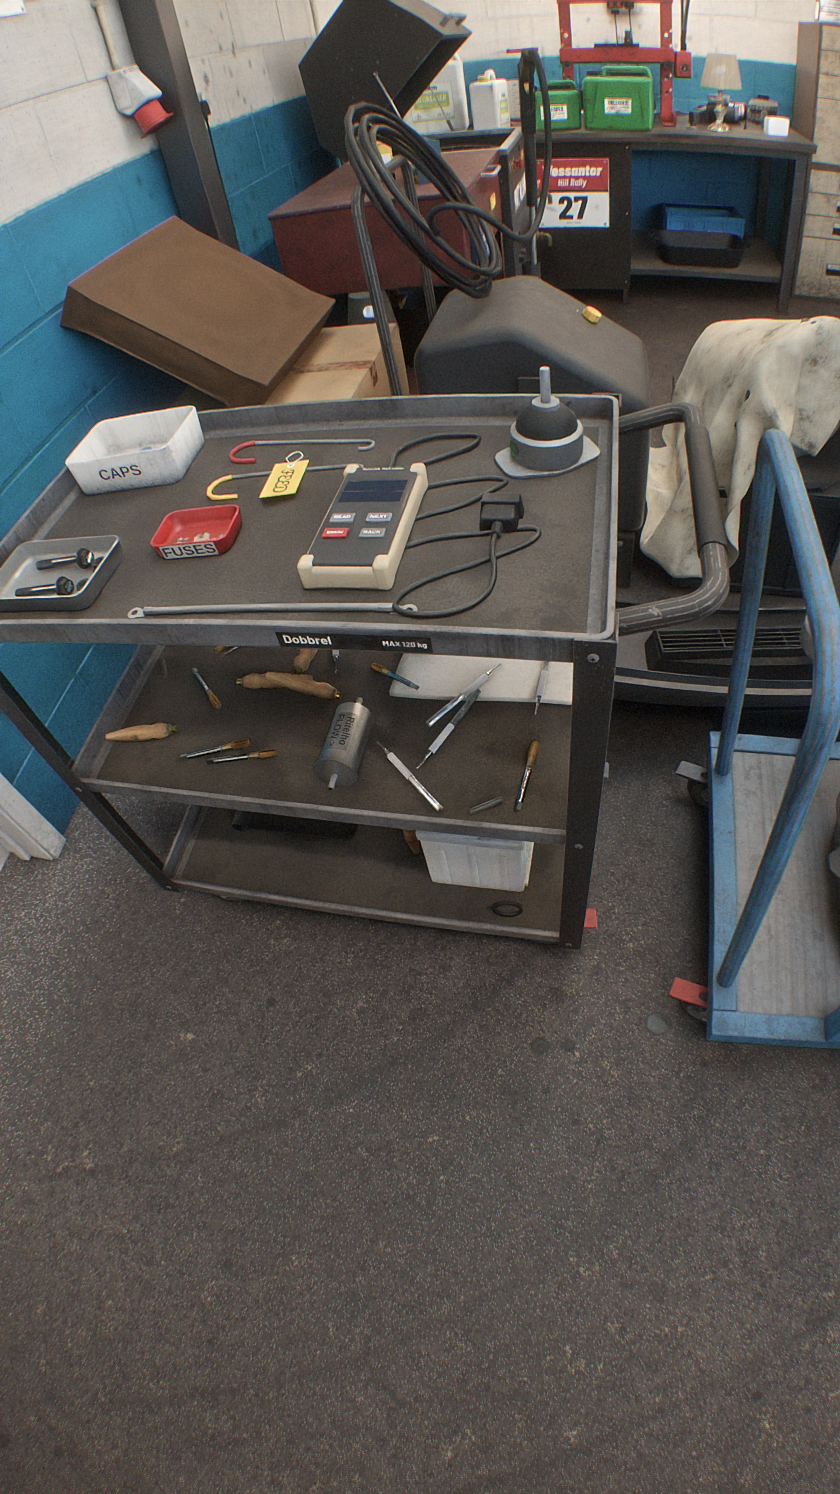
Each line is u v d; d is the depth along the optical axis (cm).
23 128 105.1
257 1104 117.5
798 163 227.2
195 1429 84.4
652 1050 115.1
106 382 152.3
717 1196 99.2
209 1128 115.5
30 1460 79.7
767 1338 84.5
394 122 123.2
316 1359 91.1
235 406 146.1
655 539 166.5
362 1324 94.1
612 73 224.2
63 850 155.0
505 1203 103.5
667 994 120.6
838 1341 81.8
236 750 104.3
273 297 156.8
